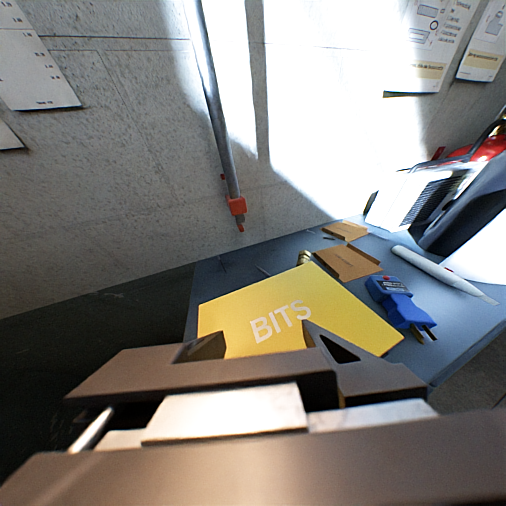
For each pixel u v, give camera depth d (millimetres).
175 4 139
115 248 266
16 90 135
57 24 125
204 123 204
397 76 250
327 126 268
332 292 166
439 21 224
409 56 240
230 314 160
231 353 125
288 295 172
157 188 233
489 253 171
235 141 231
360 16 191
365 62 226
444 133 389
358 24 195
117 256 277
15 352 327
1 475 294
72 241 234
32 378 379
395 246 267
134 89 163
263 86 202
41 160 170
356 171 361
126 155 195
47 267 243
